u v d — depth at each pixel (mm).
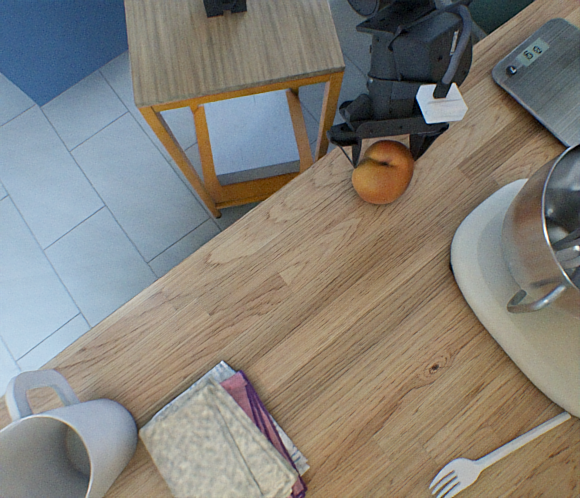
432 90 357
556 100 594
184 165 1015
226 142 1312
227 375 496
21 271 1462
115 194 1532
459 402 511
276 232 562
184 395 482
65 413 393
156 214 1514
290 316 535
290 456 484
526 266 408
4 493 403
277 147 1309
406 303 540
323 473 491
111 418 449
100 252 1480
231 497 452
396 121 457
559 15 650
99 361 521
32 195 1531
